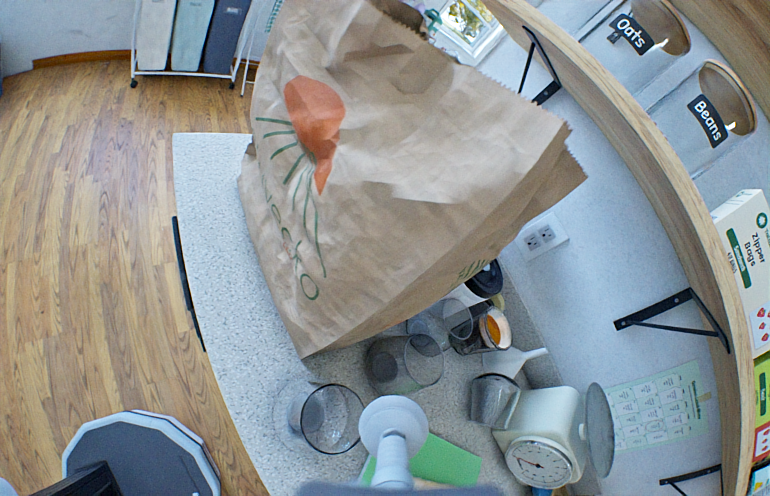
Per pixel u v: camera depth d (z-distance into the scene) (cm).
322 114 16.9
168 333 85.9
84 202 80.0
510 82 50.0
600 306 44.7
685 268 28.8
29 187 59.2
